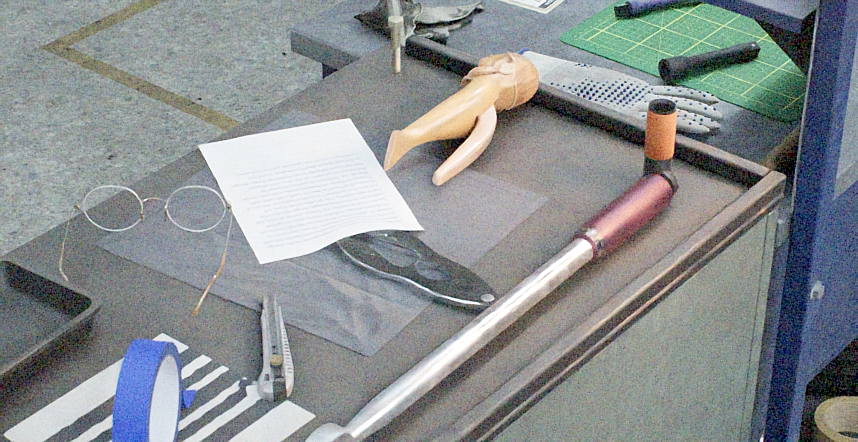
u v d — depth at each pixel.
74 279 1.548
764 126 1.946
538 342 1.480
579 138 1.751
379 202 1.650
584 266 1.571
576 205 1.652
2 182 3.382
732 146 1.911
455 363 1.422
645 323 1.540
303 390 1.425
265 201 1.650
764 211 1.653
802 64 1.784
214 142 1.739
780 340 1.872
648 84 1.991
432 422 1.394
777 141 1.920
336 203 1.648
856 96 1.825
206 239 1.599
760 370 1.934
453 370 1.428
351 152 1.723
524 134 1.757
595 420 1.527
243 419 1.393
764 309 1.736
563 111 1.785
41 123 3.564
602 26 2.132
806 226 1.792
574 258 1.536
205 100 3.646
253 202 1.648
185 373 1.440
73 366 1.448
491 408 1.380
